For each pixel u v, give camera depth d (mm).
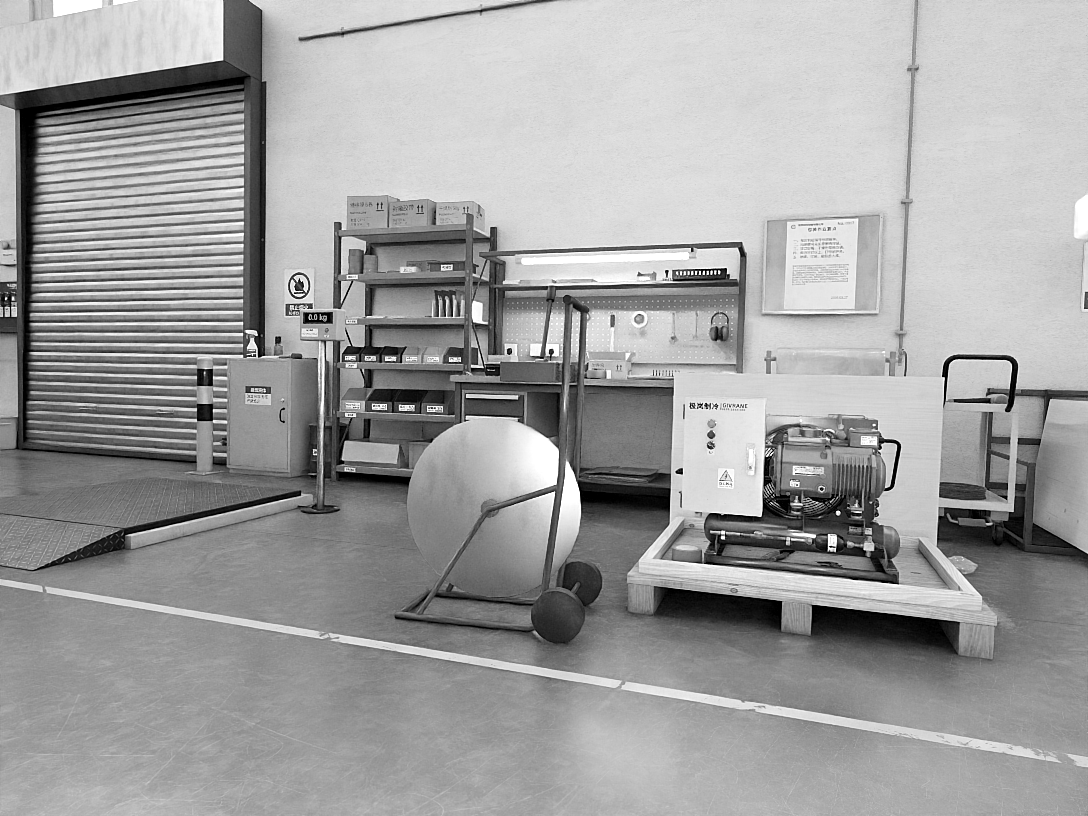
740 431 2527
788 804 1335
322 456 4079
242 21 5654
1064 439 3782
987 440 4220
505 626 2217
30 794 1311
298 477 5388
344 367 5178
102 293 6457
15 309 6872
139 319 6302
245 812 1272
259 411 5423
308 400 5524
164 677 1824
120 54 5823
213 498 3909
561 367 2166
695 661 2010
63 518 3298
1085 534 3330
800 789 1386
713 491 2565
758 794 1366
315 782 1371
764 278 4619
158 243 6234
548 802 1324
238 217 5942
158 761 1432
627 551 3291
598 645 2115
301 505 4195
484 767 1438
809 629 2237
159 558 2976
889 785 1407
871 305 4422
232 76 5785
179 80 5890
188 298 6132
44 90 6170
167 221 6193
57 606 2347
